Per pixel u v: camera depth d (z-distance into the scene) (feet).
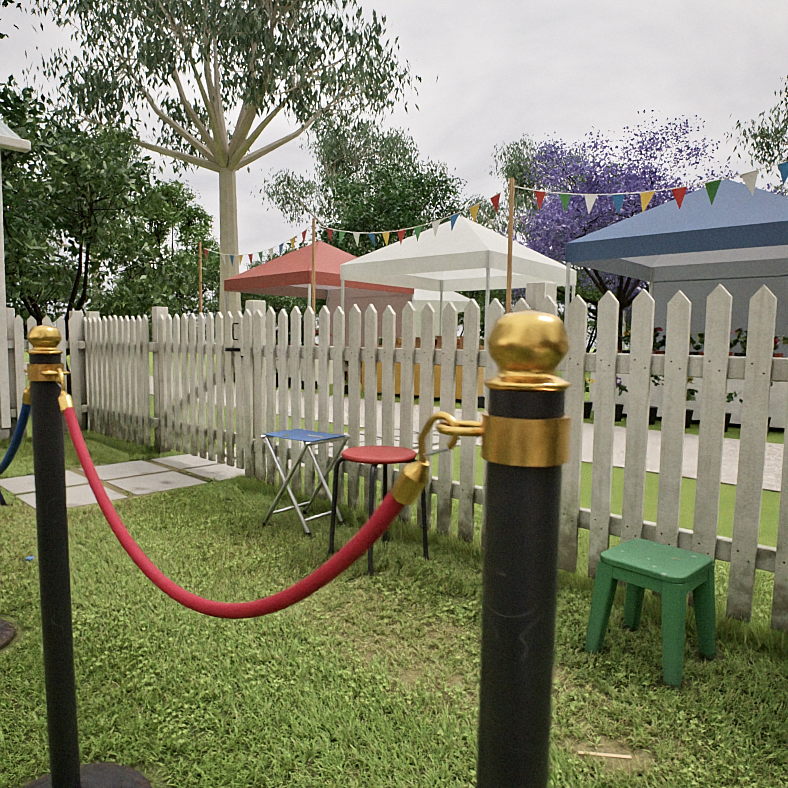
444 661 5.534
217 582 7.132
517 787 1.245
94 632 5.895
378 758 4.226
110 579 7.153
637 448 6.698
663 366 6.512
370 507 7.485
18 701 4.738
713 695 5.028
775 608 5.840
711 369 6.126
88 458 2.963
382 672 5.318
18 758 4.066
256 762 4.093
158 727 4.387
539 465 1.169
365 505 9.792
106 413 16.912
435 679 5.248
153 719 4.528
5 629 5.843
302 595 1.780
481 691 1.291
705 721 4.674
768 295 5.737
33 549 8.274
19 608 6.434
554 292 7.732
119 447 15.886
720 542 6.213
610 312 6.821
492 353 1.218
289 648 5.643
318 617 6.338
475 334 8.115
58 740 3.444
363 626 6.217
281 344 11.095
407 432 9.066
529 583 1.203
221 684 5.087
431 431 8.775
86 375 17.794
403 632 5.990
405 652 5.704
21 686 4.999
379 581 7.400
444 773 4.033
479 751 1.304
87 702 4.801
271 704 4.843
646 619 6.346
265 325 12.220
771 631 5.858
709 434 6.174
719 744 4.375
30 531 8.963
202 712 4.716
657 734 4.495
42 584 3.363
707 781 3.999
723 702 4.812
